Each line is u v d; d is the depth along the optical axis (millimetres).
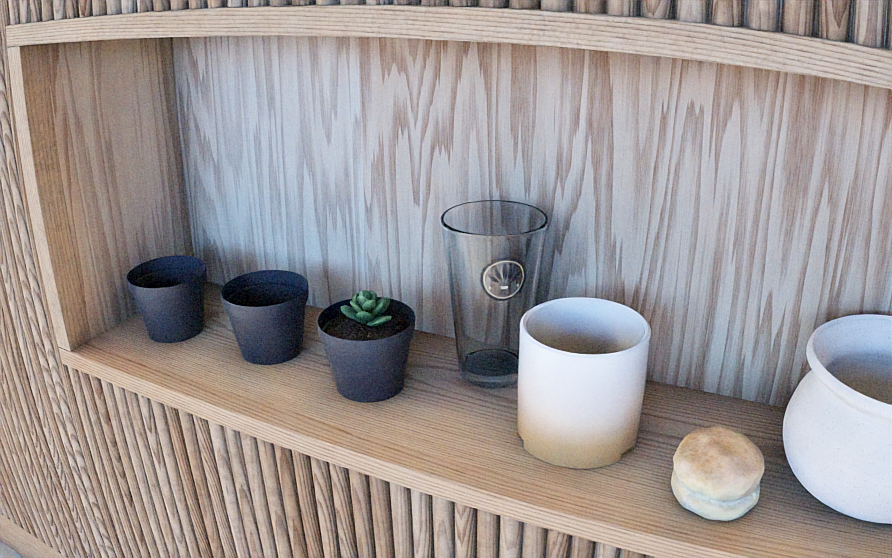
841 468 494
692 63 593
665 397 687
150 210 834
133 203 808
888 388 603
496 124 686
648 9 401
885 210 566
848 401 485
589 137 654
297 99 766
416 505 616
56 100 684
